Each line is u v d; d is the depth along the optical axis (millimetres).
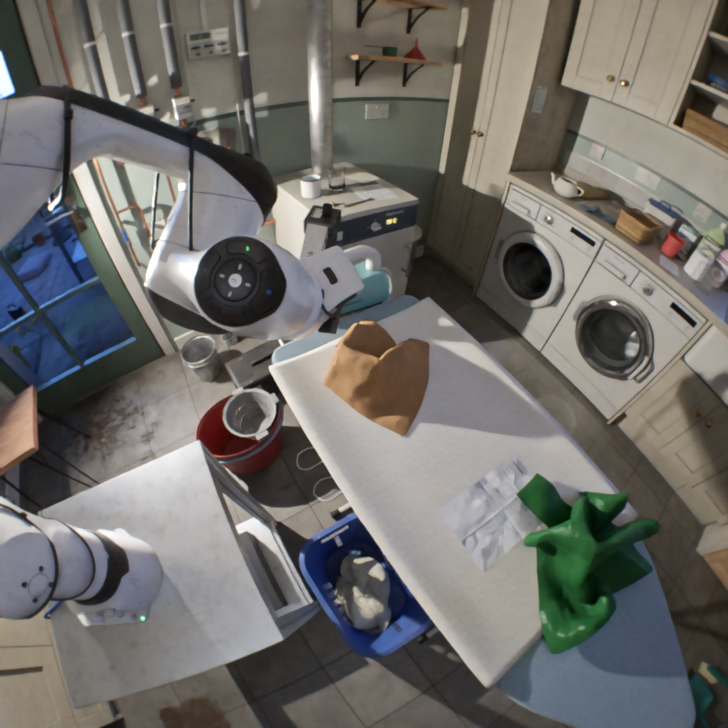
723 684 562
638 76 794
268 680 832
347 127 1397
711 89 574
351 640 783
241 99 1041
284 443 1464
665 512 1200
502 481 500
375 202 1187
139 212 1109
